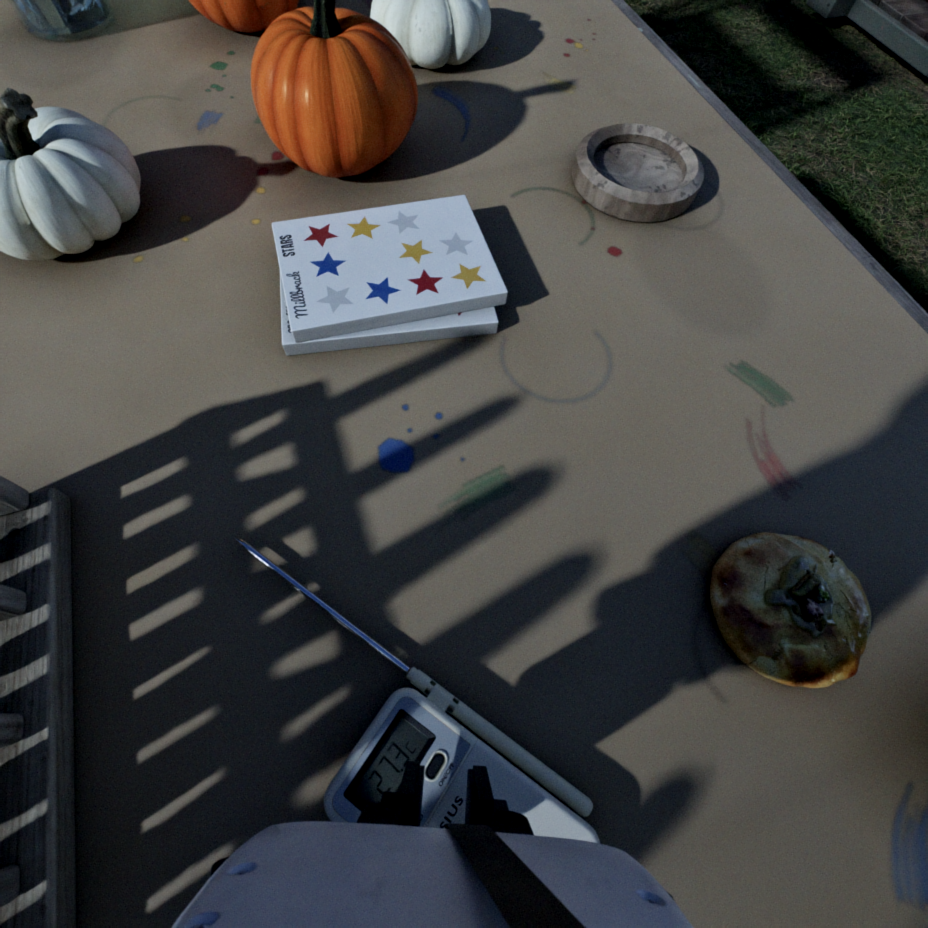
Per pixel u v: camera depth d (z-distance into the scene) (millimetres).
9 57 467
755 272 388
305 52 335
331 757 231
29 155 316
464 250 349
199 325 338
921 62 1898
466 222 362
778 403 333
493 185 419
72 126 331
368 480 294
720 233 407
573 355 343
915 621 273
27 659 228
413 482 295
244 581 264
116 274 355
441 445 307
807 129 1779
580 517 290
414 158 430
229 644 250
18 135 313
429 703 226
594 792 230
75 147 323
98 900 204
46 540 253
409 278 335
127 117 436
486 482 297
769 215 420
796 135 1762
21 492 255
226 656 248
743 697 251
